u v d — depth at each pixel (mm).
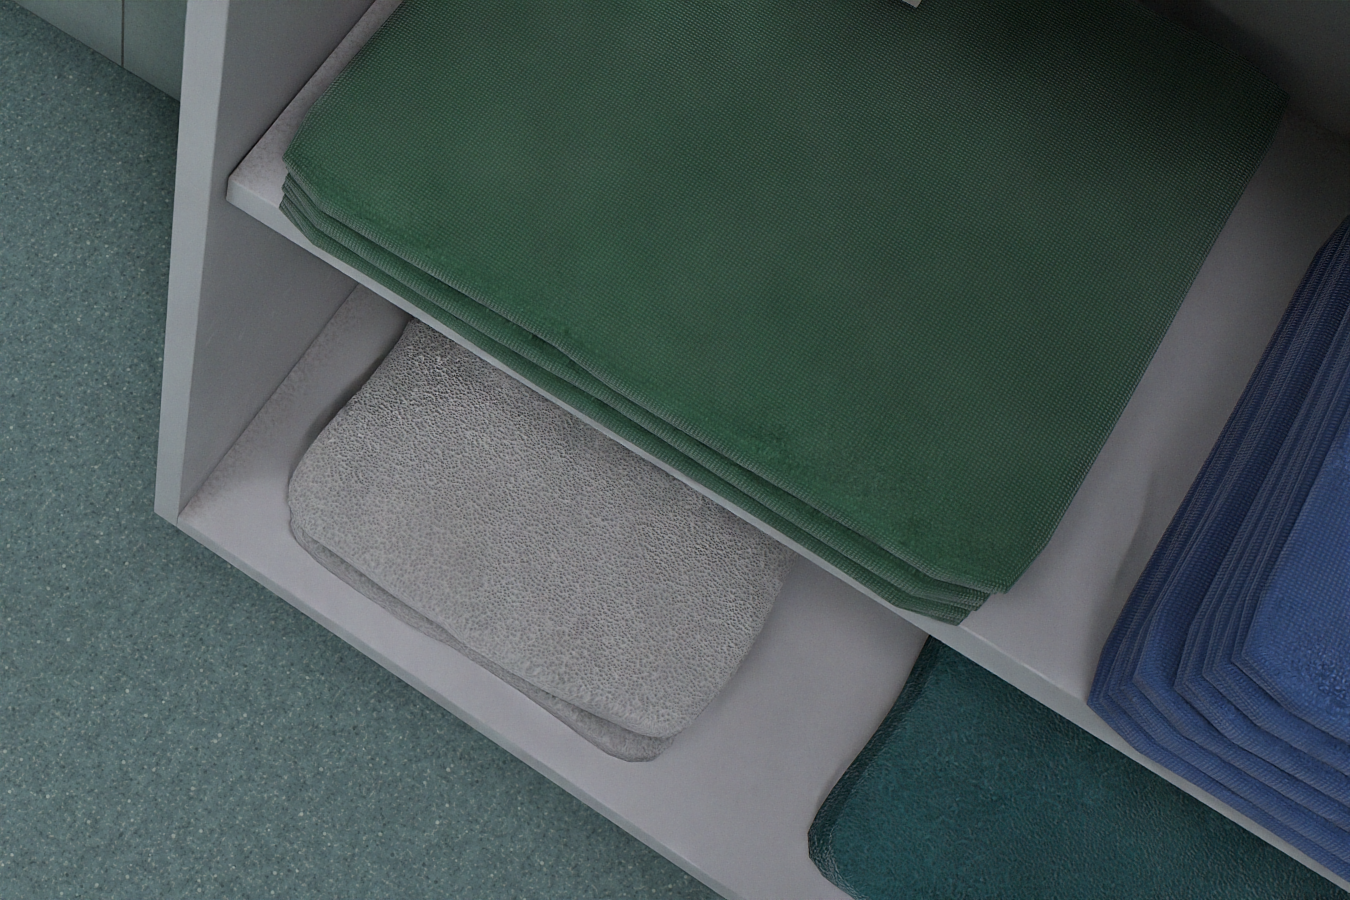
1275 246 701
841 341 631
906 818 930
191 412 915
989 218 649
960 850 922
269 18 647
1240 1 705
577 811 1091
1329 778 555
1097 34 685
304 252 923
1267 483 602
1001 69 677
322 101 677
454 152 665
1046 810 928
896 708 981
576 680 963
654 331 635
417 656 1009
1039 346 631
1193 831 923
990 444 615
